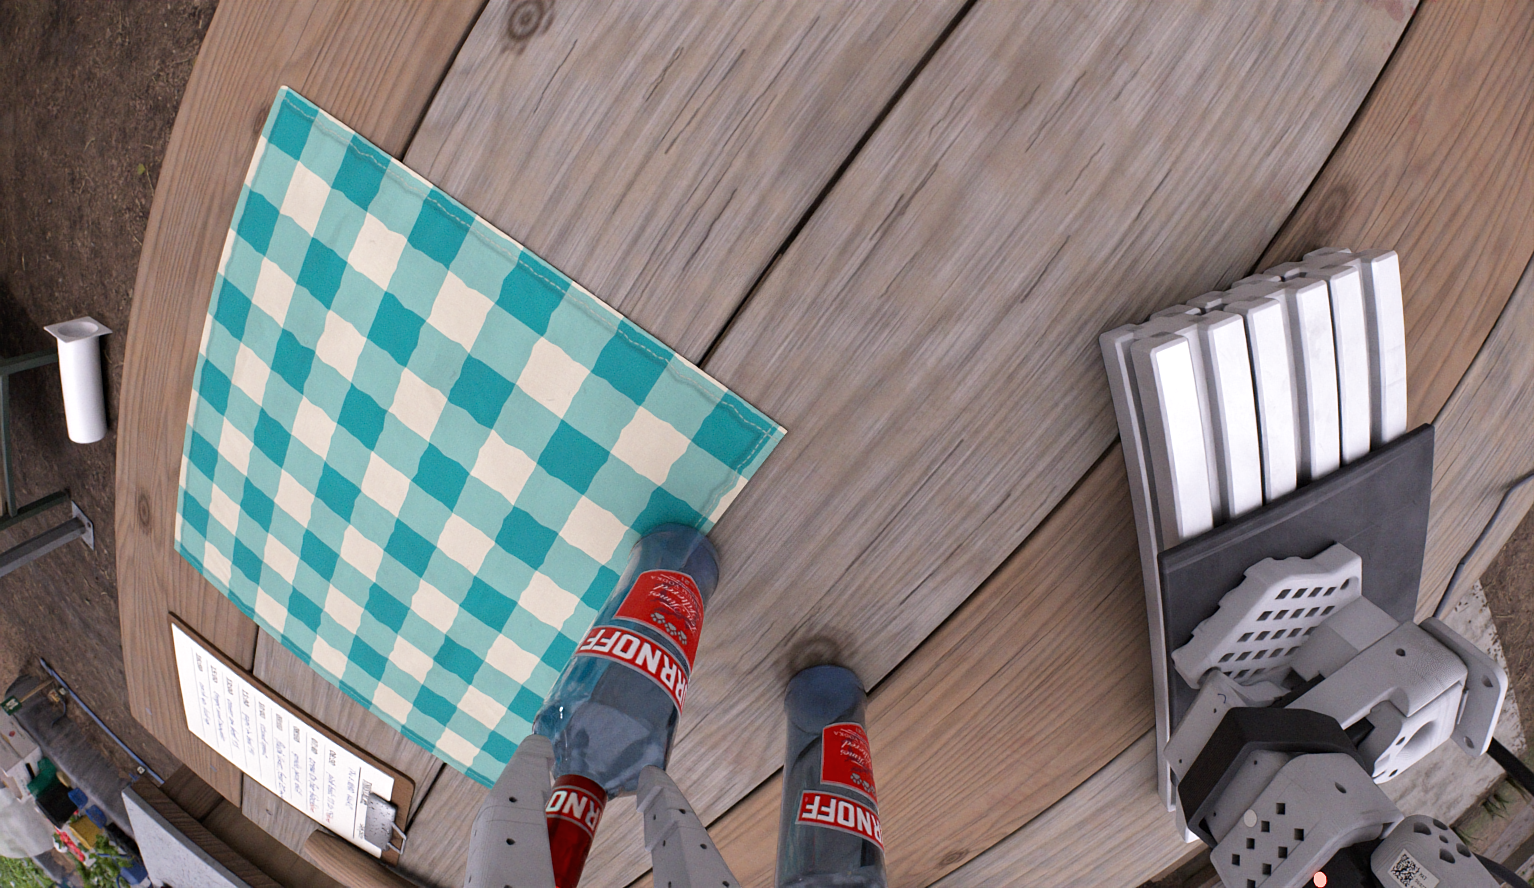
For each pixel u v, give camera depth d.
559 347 0.220
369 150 0.196
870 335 0.211
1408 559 0.173
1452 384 0.187
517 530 0.249
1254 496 0.177
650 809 0.123
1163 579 0.186
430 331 0.221
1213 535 0.179
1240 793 0.134
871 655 0.259
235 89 0.188
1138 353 0.173
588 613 0.262
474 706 0.293
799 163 0.192
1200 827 0.147
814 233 0.200
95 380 1.103
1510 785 1.363
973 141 0.184
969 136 0.183
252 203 0.206
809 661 0.263
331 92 0.189
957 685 0.262
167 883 0.442
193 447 0.254
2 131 0.901
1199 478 0.177
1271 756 0.128
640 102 0.188
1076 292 0.198
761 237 0.202
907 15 0.170
